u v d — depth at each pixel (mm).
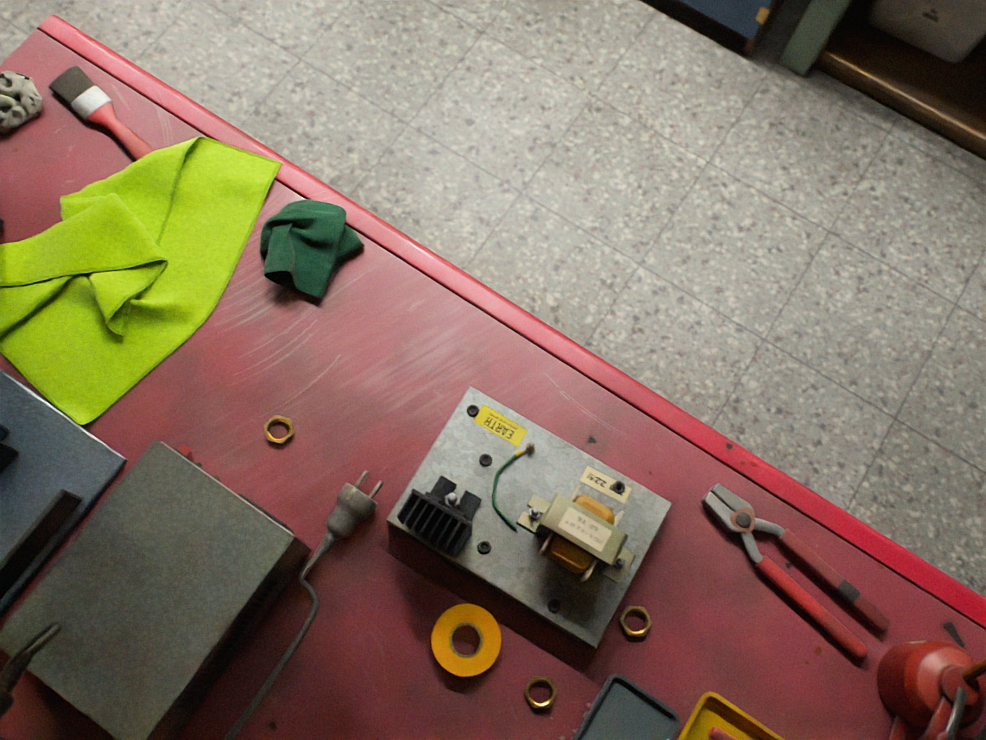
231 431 854
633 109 1982
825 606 820
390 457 851
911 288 1864
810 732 785
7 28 1998
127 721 683
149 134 954
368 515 810
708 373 1791
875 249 1890
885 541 841
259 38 2010
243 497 768
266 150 953
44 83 970
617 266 1859
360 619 803
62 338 877
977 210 1928
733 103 1995
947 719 722
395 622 804
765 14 1884
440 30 2032
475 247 1863
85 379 865
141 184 925
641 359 1796
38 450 831
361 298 902
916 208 1925
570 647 802
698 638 807
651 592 819
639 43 2038
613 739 776
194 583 717
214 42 2003
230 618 709
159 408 859
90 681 691
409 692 785
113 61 981
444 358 884
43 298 879
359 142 1934
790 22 2070
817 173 1945
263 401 865
